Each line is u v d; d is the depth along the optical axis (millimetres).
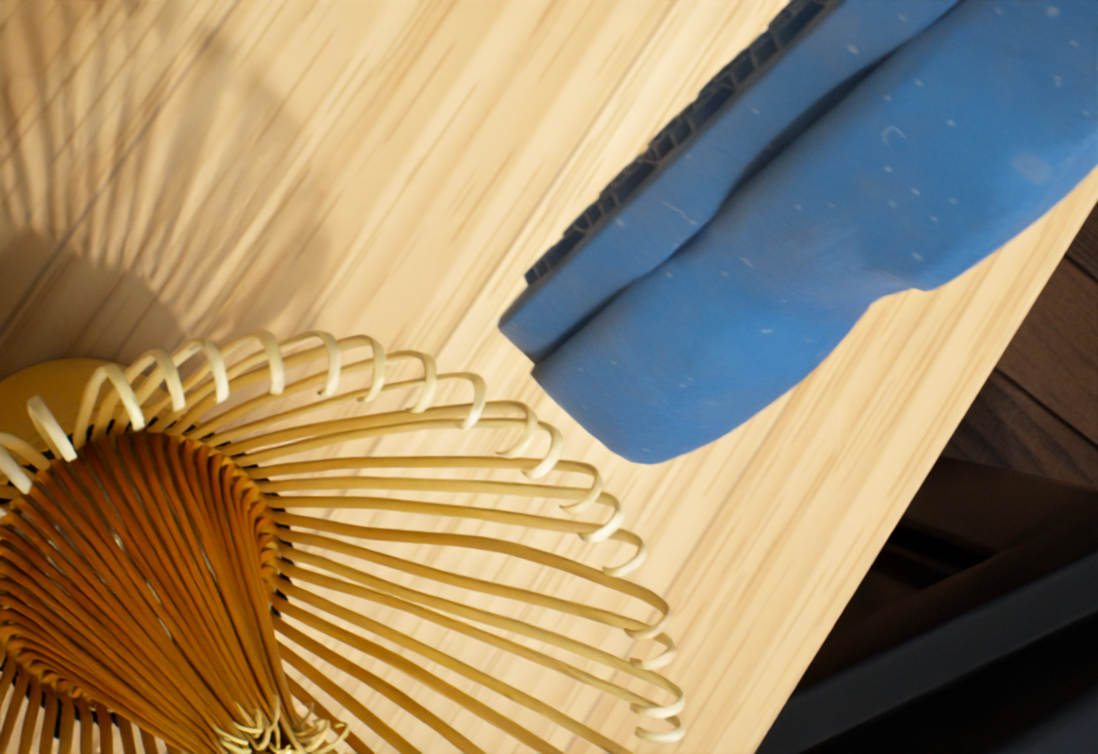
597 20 275
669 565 286
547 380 123
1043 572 817
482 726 277
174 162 254
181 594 181
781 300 111
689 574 287
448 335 270
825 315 113
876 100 96
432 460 187
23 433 220
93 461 208
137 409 147
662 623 166
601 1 275
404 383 171
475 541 191
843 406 295
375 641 270
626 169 128
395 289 267
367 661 270
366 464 197
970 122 95
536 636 186
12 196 247
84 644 188
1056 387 1338
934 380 301
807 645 296
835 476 295
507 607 277
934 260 101
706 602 289
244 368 178
